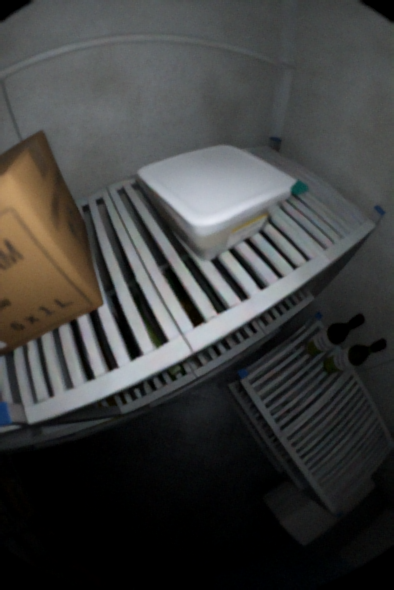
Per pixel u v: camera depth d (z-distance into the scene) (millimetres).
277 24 167
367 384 588
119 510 823
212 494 958
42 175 154
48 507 658
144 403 534
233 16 150
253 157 277
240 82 344
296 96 370
